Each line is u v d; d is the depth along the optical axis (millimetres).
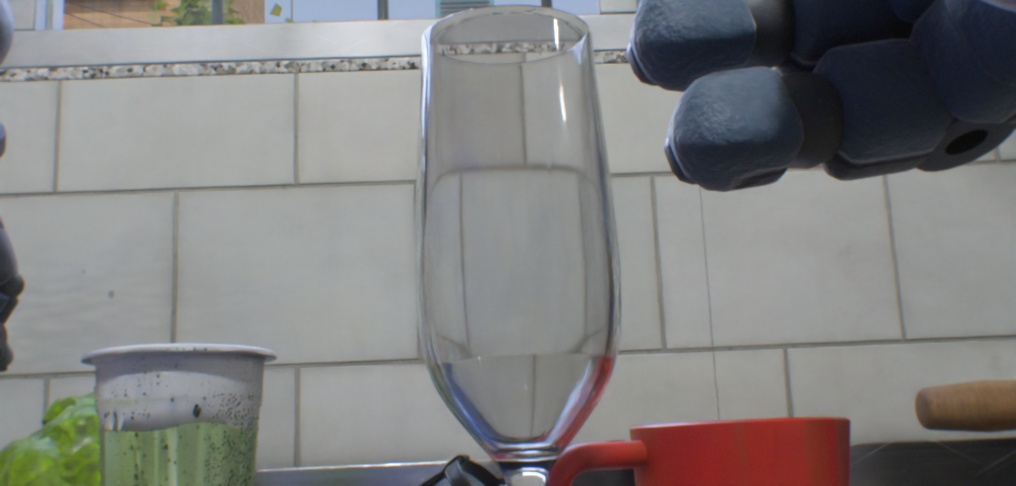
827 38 167
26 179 900
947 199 919
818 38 167
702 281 899
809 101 158
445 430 868
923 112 159
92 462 652
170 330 879
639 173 918
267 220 899
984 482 858
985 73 153
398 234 900
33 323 876
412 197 906
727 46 164
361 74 927
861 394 884
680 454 405
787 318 895
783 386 883
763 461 395
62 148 906
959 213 917
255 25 988
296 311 884
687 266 901
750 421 397
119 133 910
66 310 879
